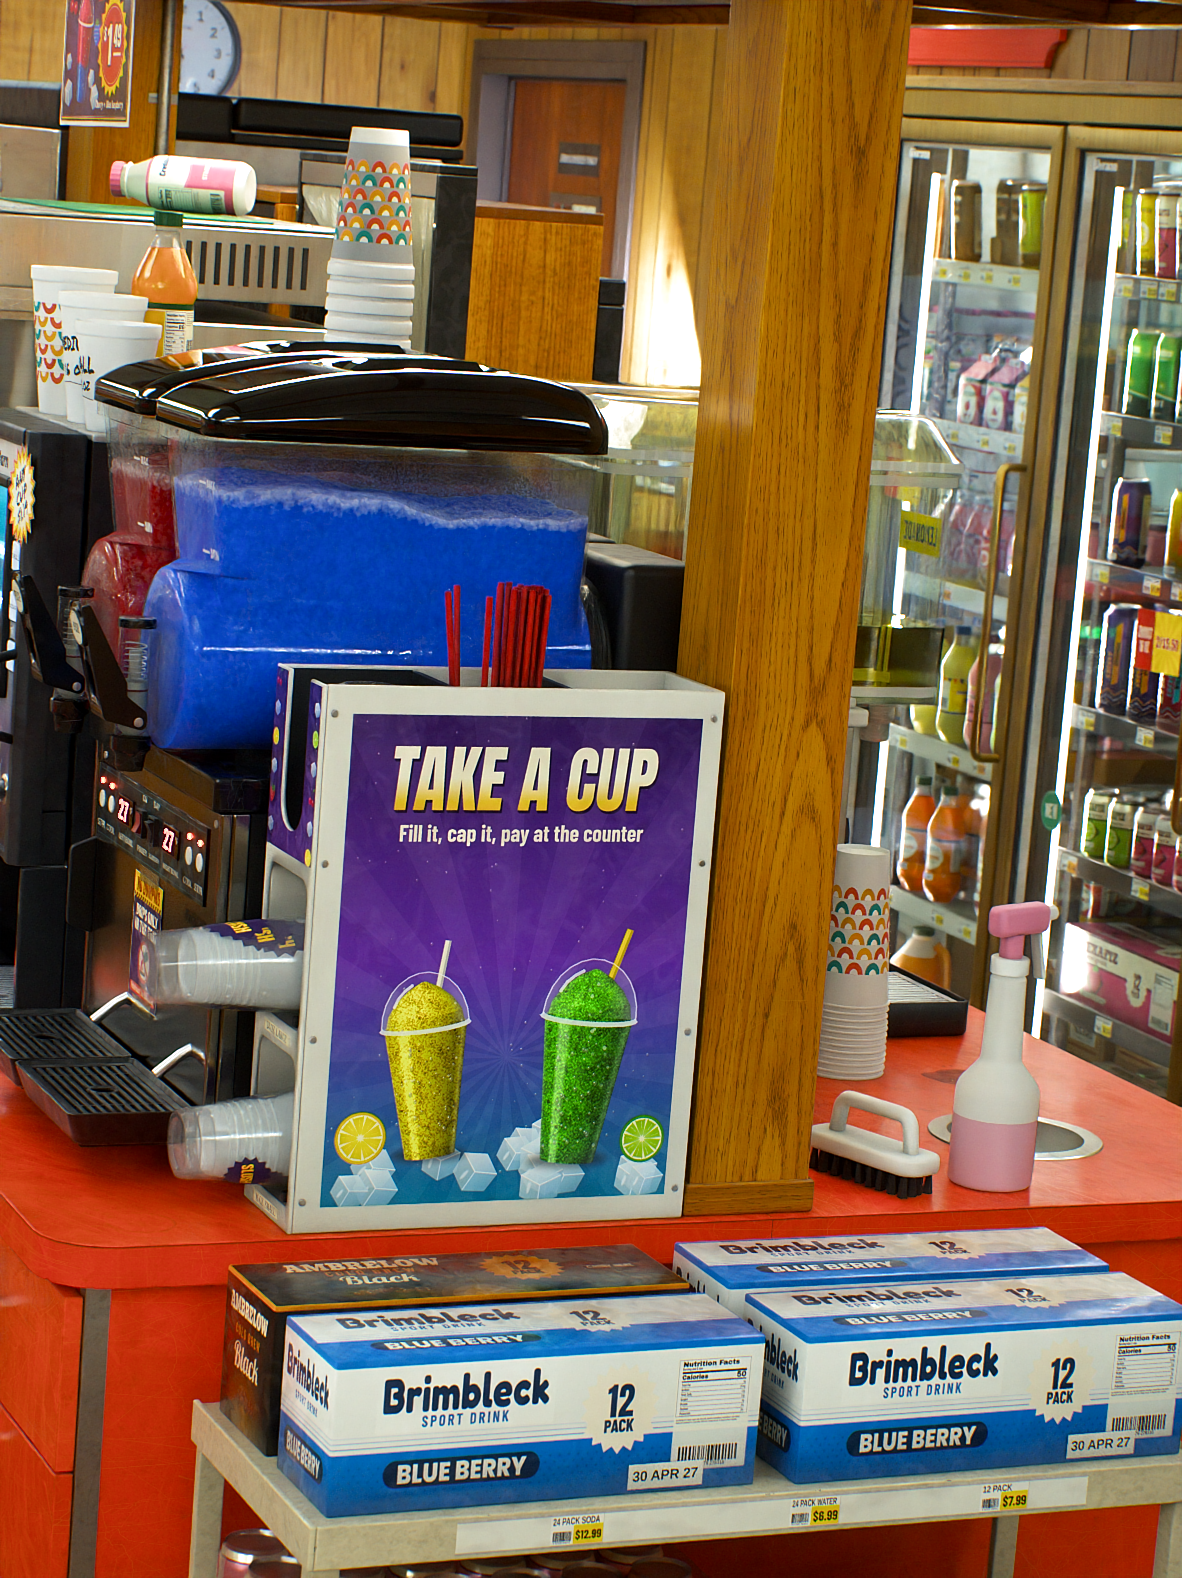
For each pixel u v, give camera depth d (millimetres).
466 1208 3490
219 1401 3439
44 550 3899
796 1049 3606
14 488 3928
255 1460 3248
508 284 5258
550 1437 3194
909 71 7171
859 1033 4166
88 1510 3407
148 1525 3434
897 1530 3748
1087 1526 3836
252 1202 3517
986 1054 3760
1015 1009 3748
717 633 3539
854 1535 3730
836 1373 3287
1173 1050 6263
